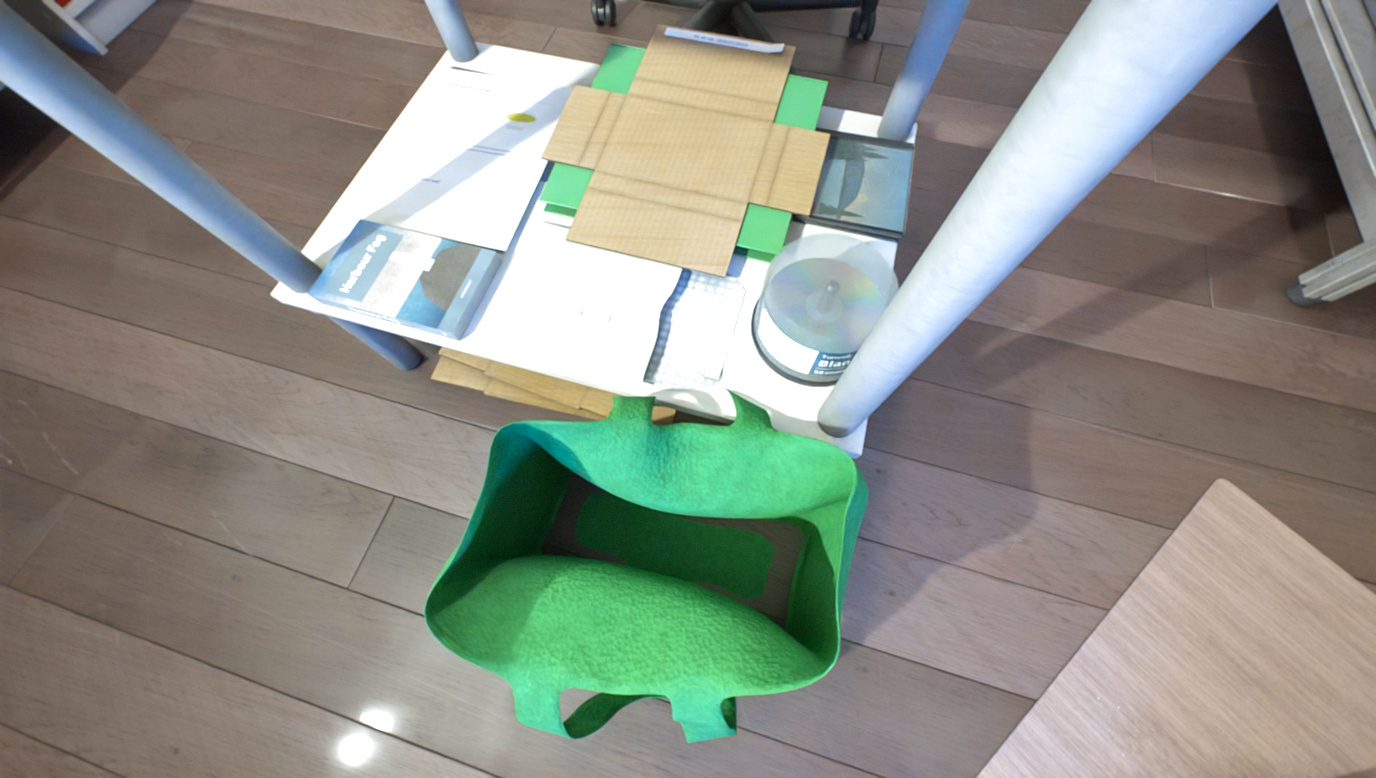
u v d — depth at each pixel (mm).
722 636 380
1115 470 686
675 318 540
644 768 566
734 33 936
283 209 896
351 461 712
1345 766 552
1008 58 1014
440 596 394
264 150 953
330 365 772
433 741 580
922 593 631
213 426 737
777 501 439
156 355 785
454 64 708
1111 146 163
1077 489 677
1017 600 626
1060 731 570
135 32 1101
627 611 410
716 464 446
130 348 791
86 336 801
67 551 671
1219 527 653
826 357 449
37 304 826
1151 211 858
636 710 588
